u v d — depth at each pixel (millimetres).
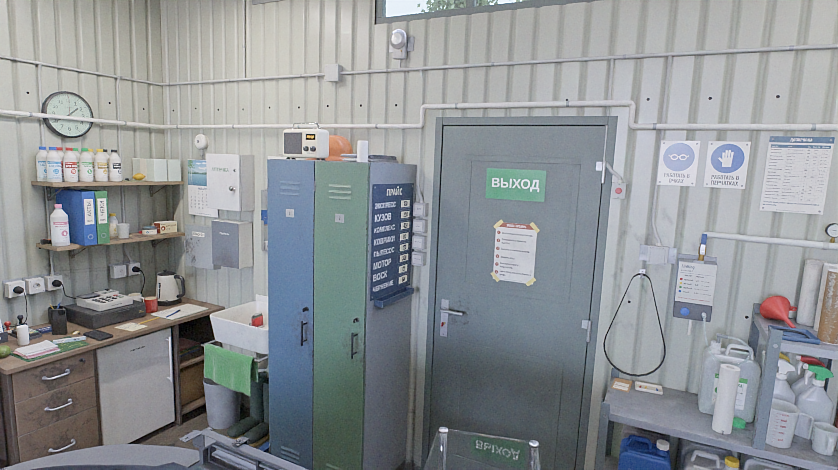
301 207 2420
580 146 2250
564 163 2288
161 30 3435
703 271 1980
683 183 2069
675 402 2042
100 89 3124
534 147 2346
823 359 1911
